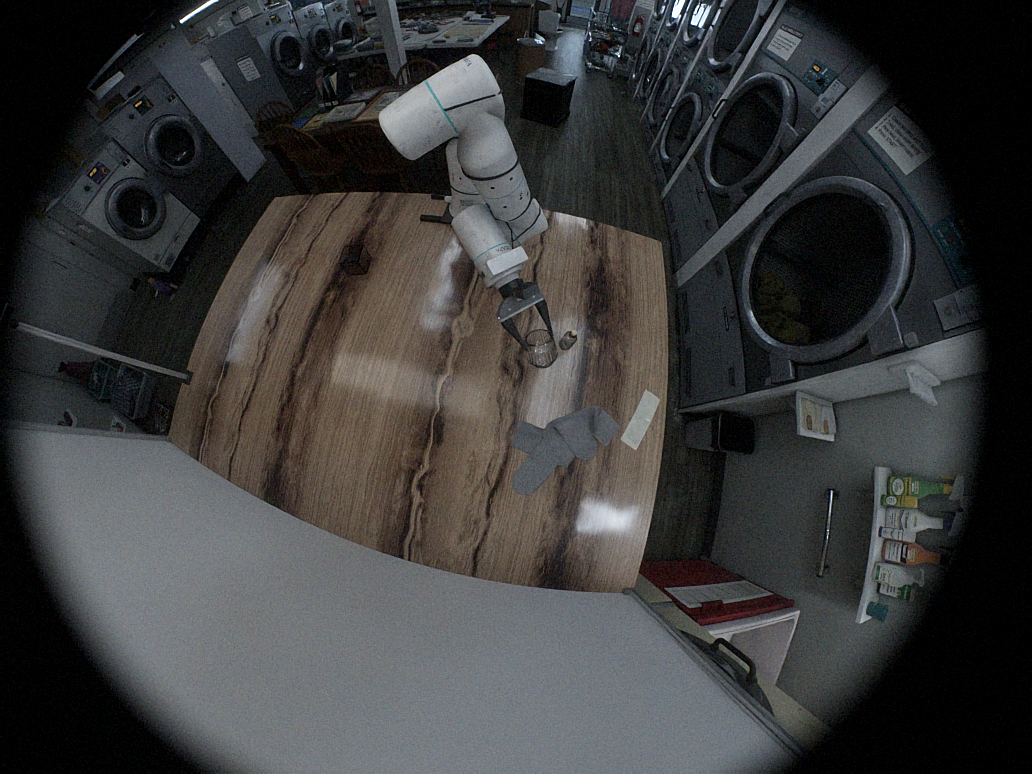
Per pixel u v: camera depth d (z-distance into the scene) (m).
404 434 0.733
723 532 1.289
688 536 1.447
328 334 0.806
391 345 0.797
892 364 0.382
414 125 0.287
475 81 0.249
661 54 1.809
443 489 0.698
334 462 0.708
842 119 0.385
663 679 0.270
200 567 0.283
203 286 1.924
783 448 1.036
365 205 0.952
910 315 0.317
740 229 1.134
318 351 0.791
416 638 0.350
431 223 0.918
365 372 0.776
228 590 0.275
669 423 1.646
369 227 0.918
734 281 1.229
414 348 0.795
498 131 0.339
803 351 0.722
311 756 0.101
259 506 0.619
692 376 1.554
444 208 0.939
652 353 0.801
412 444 0.727
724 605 0.739
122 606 0.124
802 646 0.497
